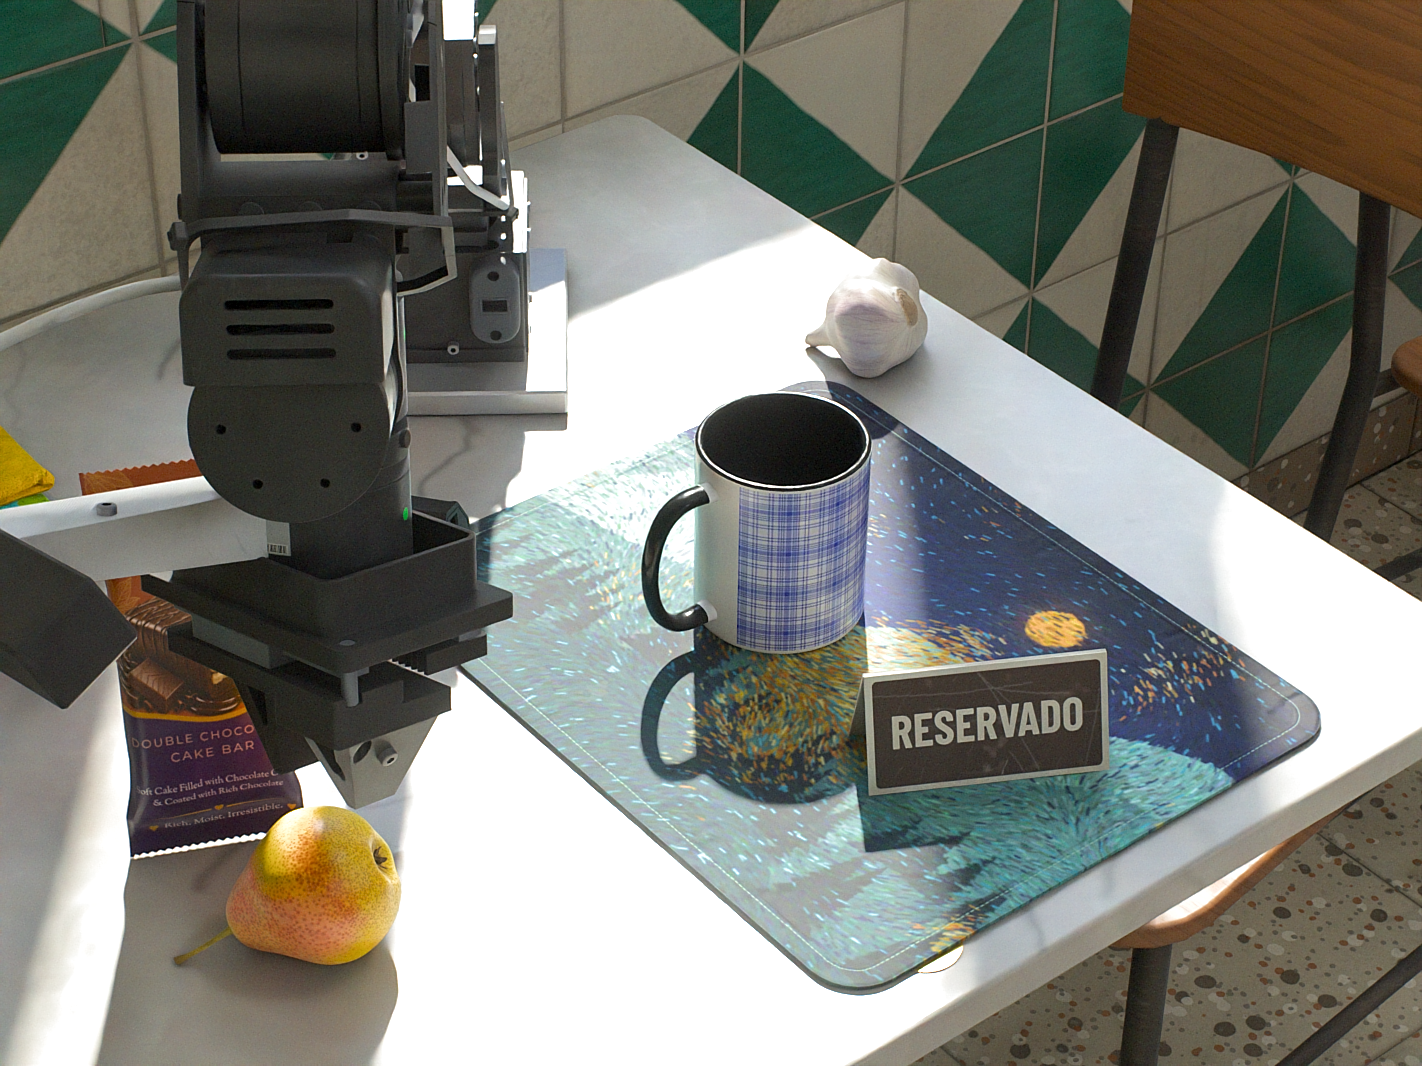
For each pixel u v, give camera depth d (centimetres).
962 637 141.2
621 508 149.4
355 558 91.4
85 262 176.5
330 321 82.2
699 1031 120.6
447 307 156.0
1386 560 271.3
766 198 175.2
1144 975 170.1
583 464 153.0
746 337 162.9
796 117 208.9
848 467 140.6
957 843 129.4
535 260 166.4
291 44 85.9
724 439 140.5
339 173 88.9
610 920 125.8
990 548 146.9
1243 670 139.3
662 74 198.8
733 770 133.2
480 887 127.3
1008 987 124.0
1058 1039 222.4
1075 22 223.0
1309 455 273.2
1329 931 232.0
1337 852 239.4
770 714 136.4
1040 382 159.5
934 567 145.6
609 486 150.9
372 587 90.2
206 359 82.4
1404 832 241.4
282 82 86.1
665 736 135.1
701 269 168.7
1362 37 183.0
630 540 147.2
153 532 88.3
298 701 90.7
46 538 85.9
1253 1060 220.9
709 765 133.5
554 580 144.5
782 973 123.3
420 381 156.4
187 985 122.5
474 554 93.0
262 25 85.9
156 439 154.5
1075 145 230.0
